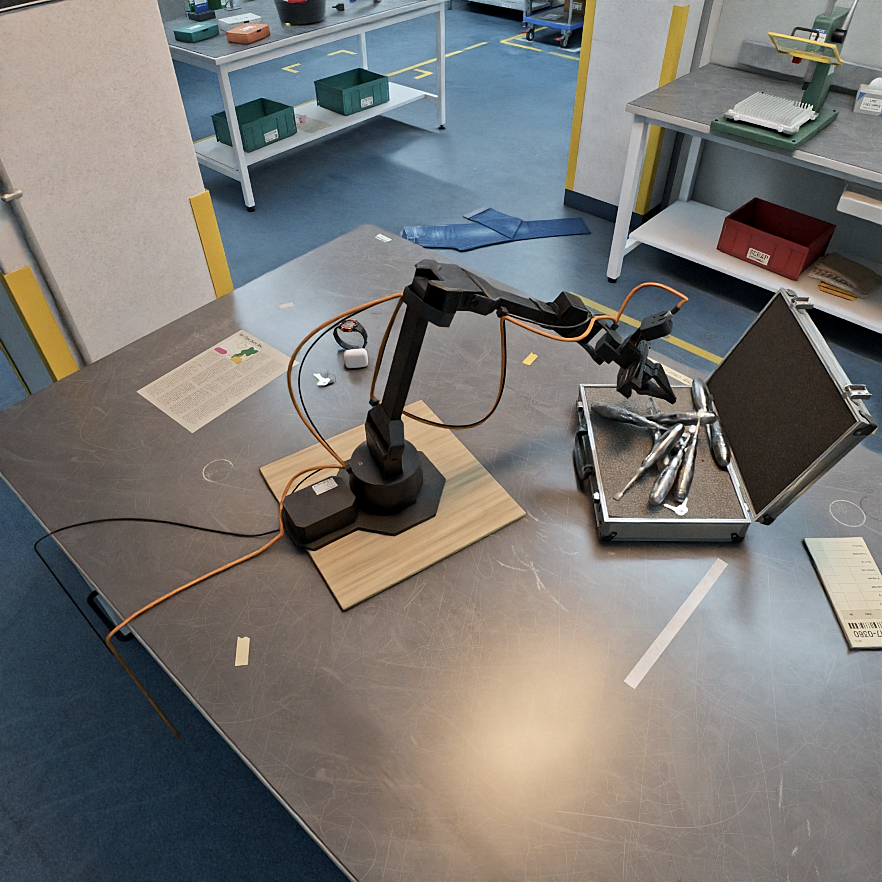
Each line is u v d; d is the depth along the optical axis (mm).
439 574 1141
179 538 1201
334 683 1006
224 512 1242
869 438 2546
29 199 1342
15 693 1873
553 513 1230
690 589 1112
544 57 6023
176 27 3754
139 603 1107
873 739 930
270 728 959
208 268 1746
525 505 1244
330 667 1024
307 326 1652
